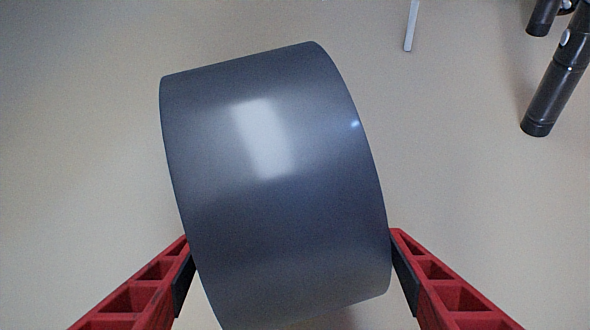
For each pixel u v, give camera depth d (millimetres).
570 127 344
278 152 114
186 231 110
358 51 449
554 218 280
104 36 505
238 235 112
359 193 116
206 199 111
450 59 428
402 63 427
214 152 114
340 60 437
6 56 482
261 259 114
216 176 112
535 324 229
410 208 292
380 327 233
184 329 238
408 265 115
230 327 125
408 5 523
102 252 279
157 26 517
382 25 488
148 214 300
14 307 253
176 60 455
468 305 102
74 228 295
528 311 235
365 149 116
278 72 129
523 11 496
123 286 103
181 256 120
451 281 106
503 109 365
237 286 116
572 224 275
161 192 315
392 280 253
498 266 256
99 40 498
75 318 246
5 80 444
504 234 273
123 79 433
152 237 286
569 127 344
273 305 124
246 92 124
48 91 424
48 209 309
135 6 564
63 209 308
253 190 112
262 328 134
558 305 236
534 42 444
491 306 94
